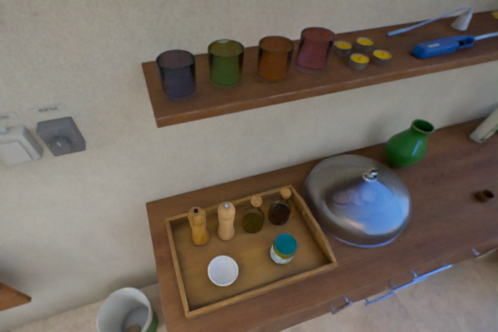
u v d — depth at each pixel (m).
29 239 0.905
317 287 0.772
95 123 0.643
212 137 0.803
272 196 0.944
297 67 0.557
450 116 1.160
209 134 0.790
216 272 0.778
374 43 0.626
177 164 0.847
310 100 0.812
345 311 1.529
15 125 0.585
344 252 0.838
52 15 0.456
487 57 0.606
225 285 0.731
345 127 0.978
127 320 1.480
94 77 0.558
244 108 0.496
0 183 0.691
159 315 1.504
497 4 0.750
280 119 0.836
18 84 0.523
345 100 0.863
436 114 1.109
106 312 1.288
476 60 0.602
